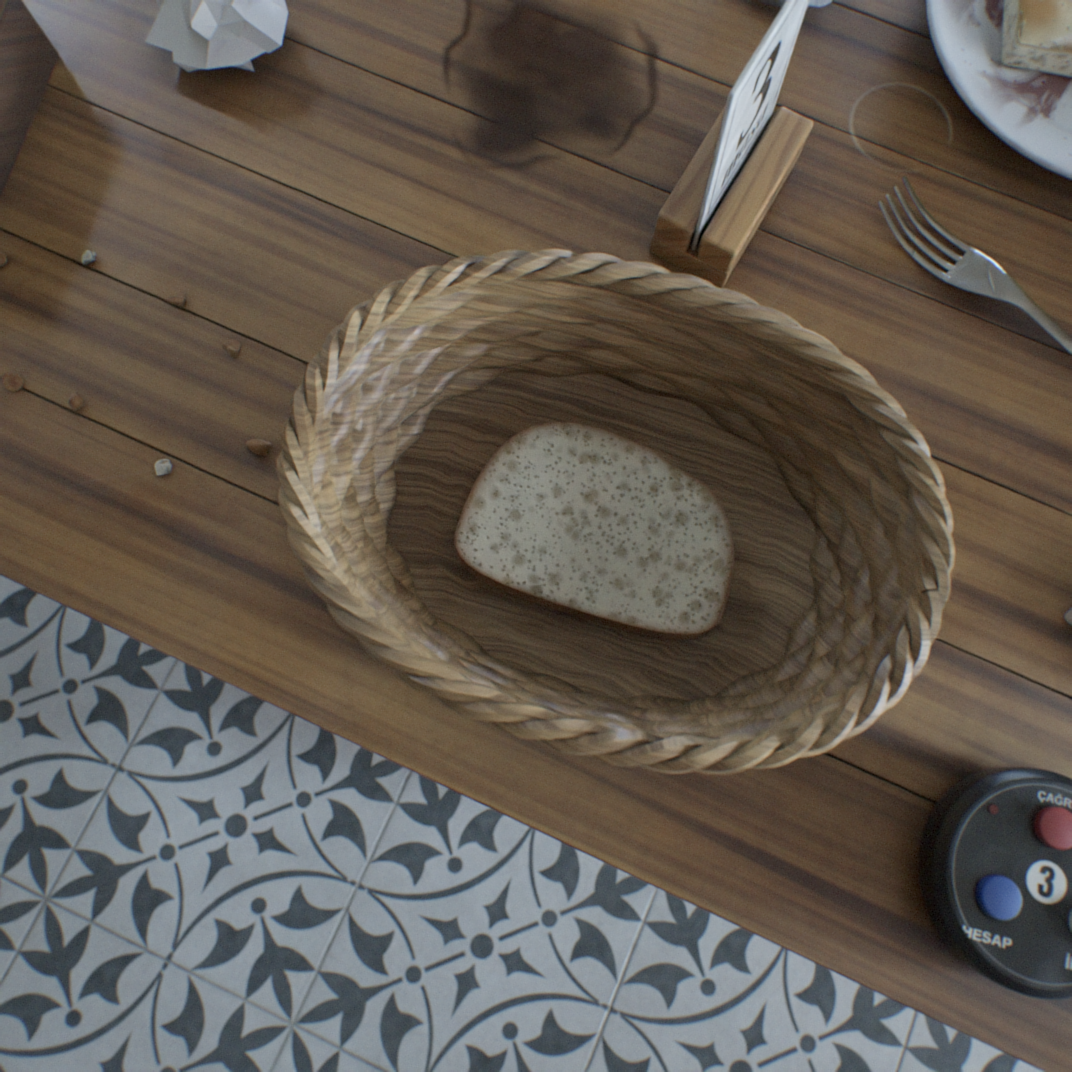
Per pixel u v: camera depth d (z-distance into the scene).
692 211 0.397
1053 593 0.391
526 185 0.436
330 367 0.335
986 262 0.422
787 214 0.434
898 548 0.338
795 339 0.341
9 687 1.114
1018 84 0.445
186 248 0.425
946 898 0.338
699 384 0.388
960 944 0.336
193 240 0.426
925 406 0.411
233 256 0.424
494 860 1.074
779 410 0.374
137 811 1.081
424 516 0.390
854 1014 1.040
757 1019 1.037
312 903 1.060
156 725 1.106
